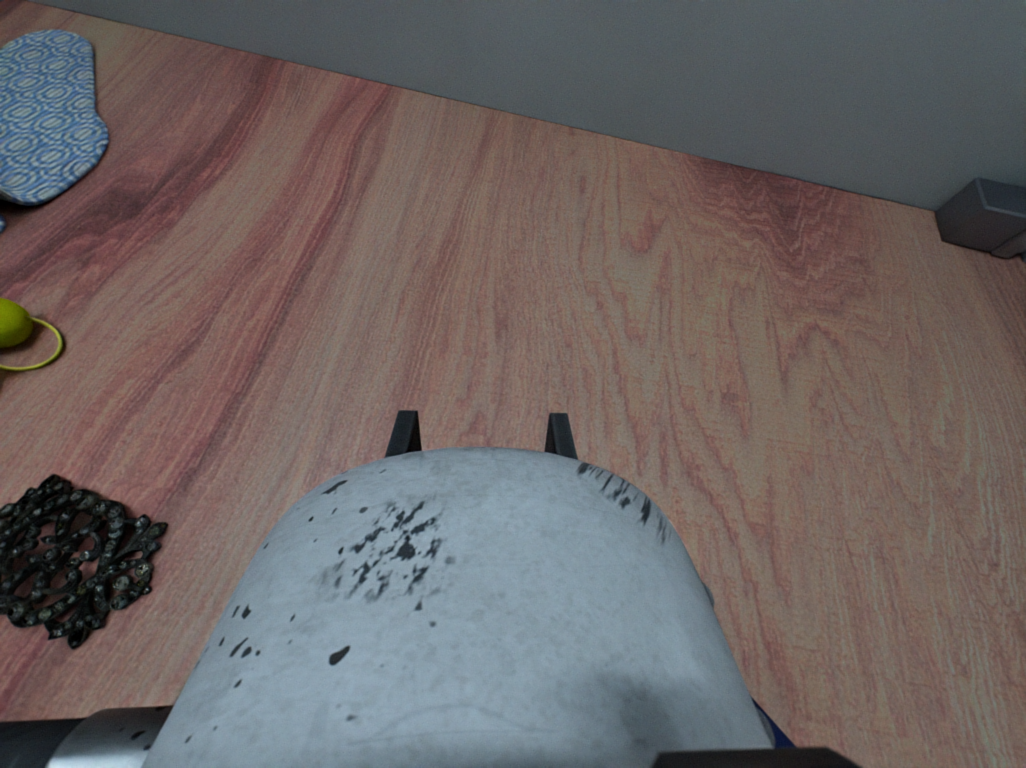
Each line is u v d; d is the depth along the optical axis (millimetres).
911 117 309
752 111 332
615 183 351
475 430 249
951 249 343
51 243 288
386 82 389
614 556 53
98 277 278
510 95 370
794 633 212
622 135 375
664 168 364
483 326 281
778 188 362
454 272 299
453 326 279
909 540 237
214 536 215
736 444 255
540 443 248
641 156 369
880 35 275
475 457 64
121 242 292
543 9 310
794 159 355
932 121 308
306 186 327
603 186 349
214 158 334
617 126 369
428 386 259
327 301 282
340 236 307
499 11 318
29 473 222
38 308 265
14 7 406
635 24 304
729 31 293
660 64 321
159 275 282
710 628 54
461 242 312
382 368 262
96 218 300
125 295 273
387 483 59
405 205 325
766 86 315
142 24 402
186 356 257
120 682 187
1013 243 329
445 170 345
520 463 63
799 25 281
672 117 351
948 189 344
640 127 365
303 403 249
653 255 319
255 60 394
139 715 52
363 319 277
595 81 343
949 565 232
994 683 209
